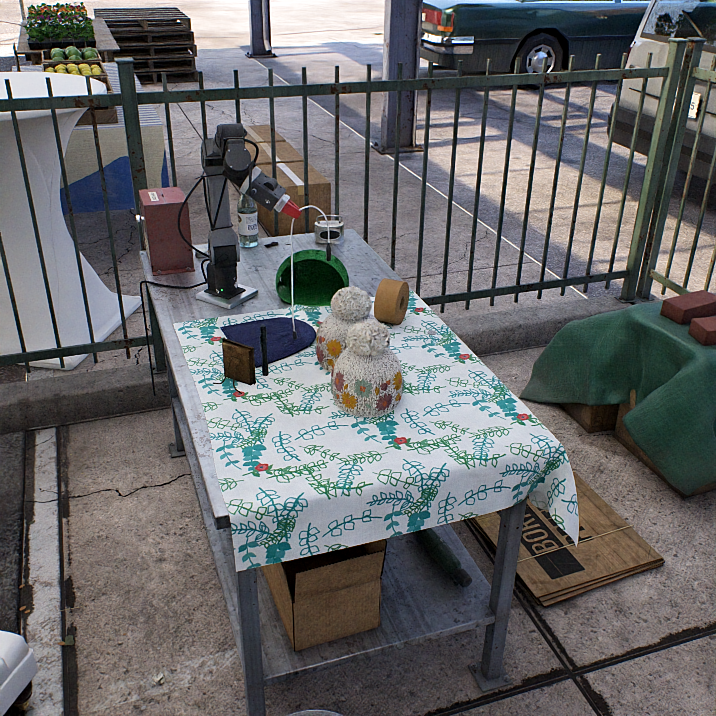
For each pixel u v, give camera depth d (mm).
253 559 1554
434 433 1728
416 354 2037
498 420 1777
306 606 1815
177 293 2340
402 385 1810
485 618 1969
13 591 2347
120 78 2652
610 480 2856
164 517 2645
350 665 2137
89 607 2300
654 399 2614
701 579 2435
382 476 1589
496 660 2061
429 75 3029
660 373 2727
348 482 1570
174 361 1987
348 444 1688
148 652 2164
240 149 1770
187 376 1925
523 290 3657
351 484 1566
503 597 1947
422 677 2107
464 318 3690
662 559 2474
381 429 1739
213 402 1823
